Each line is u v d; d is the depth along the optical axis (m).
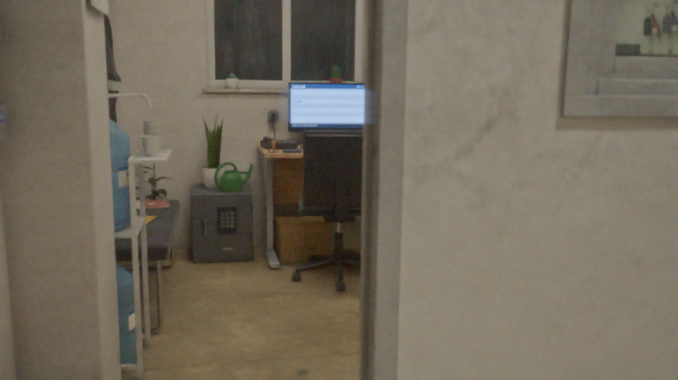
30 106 1.853
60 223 1.925
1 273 1.860
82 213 1.933
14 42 1.816
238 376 2.488
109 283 2.187
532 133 1.153
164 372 2.514
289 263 4.030
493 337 1.208
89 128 1.899
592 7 1.135
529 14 1.113
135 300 2.395
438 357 1.192
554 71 1.141
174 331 2.923
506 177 1.157
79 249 1.949
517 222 1.177
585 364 1.260
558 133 1.163
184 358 2.642
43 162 1.886
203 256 4.000
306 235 4.028
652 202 1.228
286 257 4.022
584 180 1.190
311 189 3.408
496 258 1.181
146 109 4.164
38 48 1.832
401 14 1.068
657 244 1.246
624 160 1.200
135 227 2.350
